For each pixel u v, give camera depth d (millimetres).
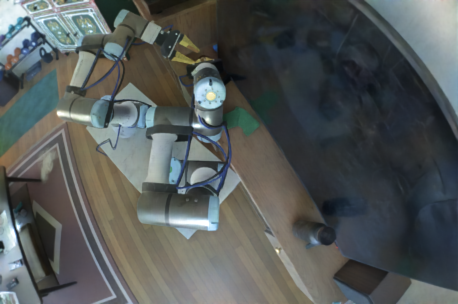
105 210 1198
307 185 643
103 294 1038
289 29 336
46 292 749
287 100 498
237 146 775
